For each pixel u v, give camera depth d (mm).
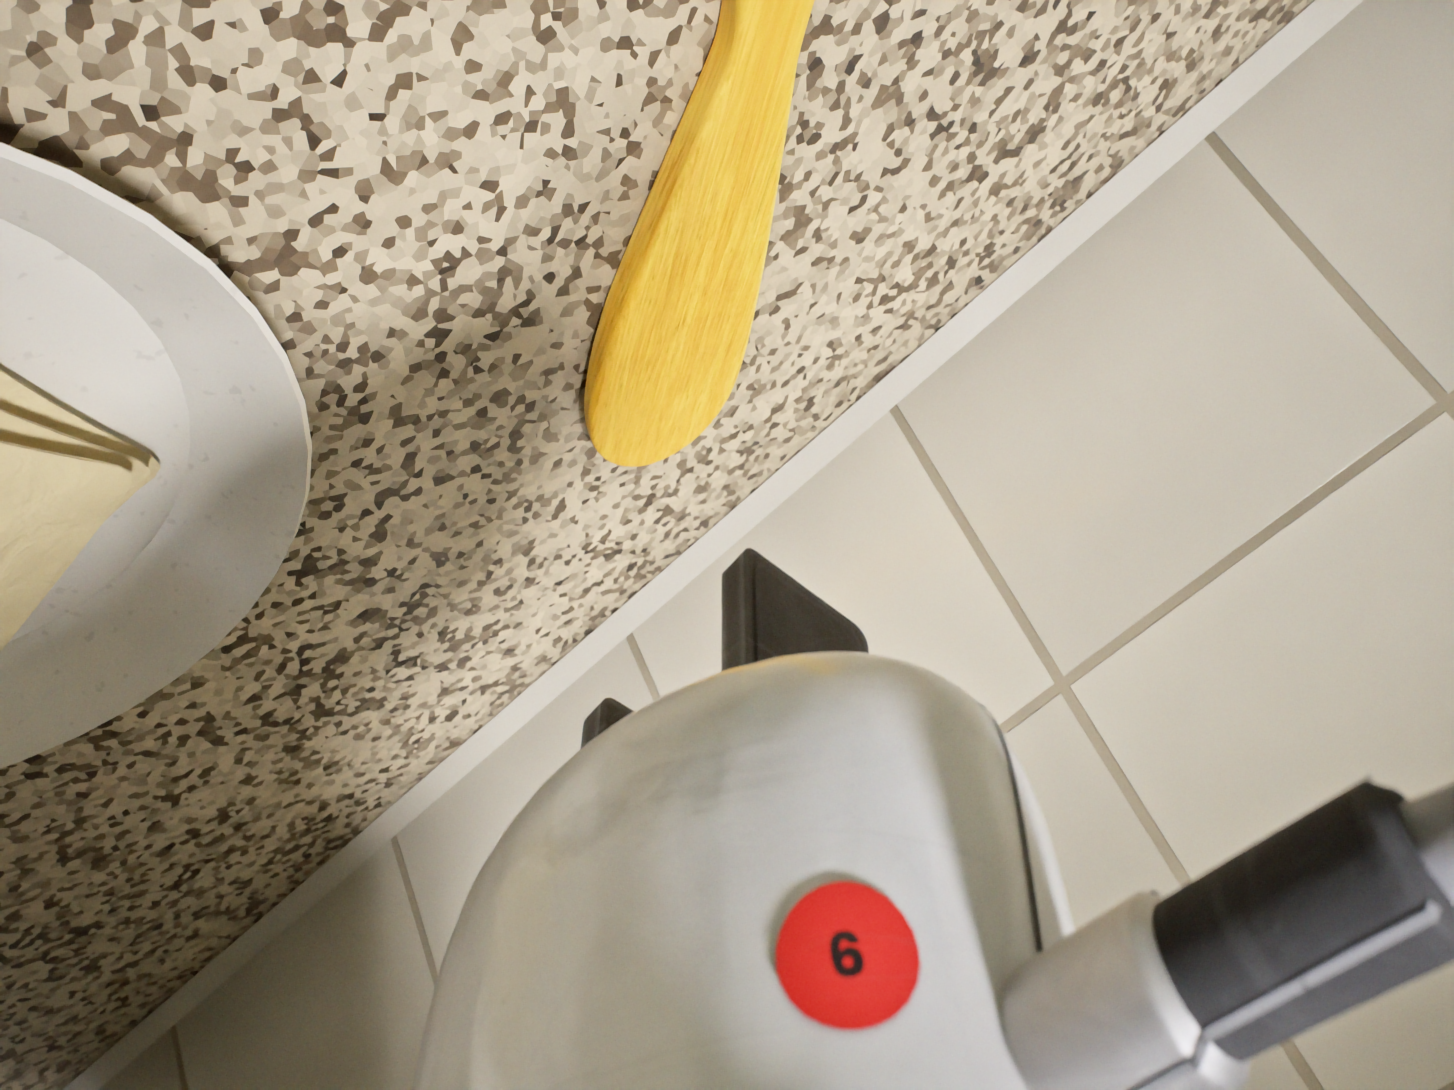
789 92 216
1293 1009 67
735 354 266
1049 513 297
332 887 373
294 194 191
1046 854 93
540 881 97
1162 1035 69
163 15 162
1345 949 64
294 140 184
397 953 357
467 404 246
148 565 226
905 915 81
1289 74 295
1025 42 250
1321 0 292
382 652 299
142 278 177
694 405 273
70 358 187
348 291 210
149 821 305
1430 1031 240
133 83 167
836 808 87
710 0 202
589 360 255
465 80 190
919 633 305
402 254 209
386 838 367
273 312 205
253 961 381
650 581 341
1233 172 296
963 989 78
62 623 228
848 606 316
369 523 259
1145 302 298
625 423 265
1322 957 65
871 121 244
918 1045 74
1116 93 279
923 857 84
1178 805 269
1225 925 68
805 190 249
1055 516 296
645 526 317
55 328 183
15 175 153
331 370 221
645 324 243
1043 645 290
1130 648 281
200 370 196
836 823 86
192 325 186
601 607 338
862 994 76
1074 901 274
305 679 292
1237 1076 70
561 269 231
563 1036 84
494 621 315
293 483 214
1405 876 62
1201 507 281
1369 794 66
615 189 223
